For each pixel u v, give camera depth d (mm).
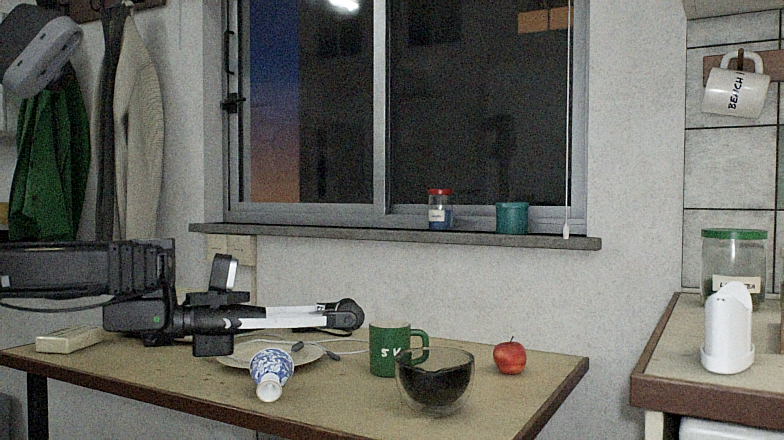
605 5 1217
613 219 1223
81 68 2039
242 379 1095
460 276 1390
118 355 1253
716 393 590
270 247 1662
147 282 701
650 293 1194
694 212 1143
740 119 1100
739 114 1043
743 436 608
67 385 2137
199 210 1790
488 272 1357
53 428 2188
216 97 1814
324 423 887
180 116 1816
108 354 1260
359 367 1173
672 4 1157
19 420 2294
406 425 880
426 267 1432
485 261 1360
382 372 1107
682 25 1150
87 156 2013
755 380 610
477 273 1370
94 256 687
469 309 1382
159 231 1877
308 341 1279
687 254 1151
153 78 1817
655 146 1181
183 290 1486
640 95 1191
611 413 1238
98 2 1955
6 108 2046
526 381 1088
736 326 634
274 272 1658
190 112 1795
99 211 1770
